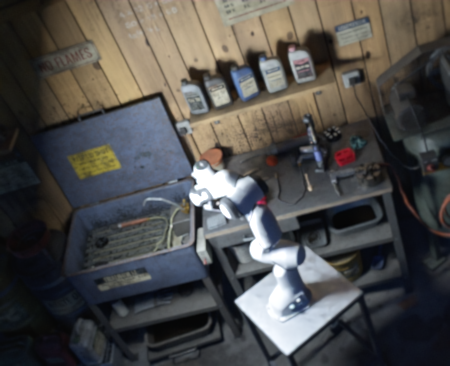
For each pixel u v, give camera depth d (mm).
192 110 3375
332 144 3518
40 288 3775
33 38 3232
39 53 3289
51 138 3562
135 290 3555
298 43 3319
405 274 3613
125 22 3189
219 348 3876
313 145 3291
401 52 3342
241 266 3612
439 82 3322
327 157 3456
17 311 3962
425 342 3467
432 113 3242
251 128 3640
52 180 3858
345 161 3348
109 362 3881
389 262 3718
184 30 3226
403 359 3438
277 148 3562
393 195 4012
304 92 3238
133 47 3282
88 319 4020
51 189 3905
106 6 3130
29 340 3916
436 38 3296
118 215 3865
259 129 3646
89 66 3347
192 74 3396
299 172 3443
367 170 3203
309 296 2994
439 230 3555
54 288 3789
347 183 3265
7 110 3516
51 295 3820
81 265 3694
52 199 3959
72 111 3531
